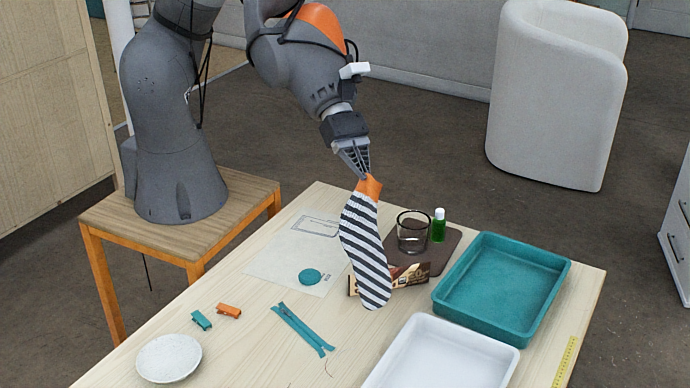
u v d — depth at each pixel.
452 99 4.184
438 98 4.197
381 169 3.392
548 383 1.146
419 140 3.681
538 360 1.194
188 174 1.481
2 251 2.769
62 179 2.801
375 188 1.024
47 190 2.745
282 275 1.407
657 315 2.429
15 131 2.527
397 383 1.143
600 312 2.446
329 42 1.035
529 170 3.276
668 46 5.135
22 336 2.327
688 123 3.892
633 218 2.998
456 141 3.671
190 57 1.382
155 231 1.485
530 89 3.058
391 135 3.734
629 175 3.344
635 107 4.092
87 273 2.643
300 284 1.381
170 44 1.343
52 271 2.653
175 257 1.431
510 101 3.160
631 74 4.590
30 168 2.638
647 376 2.169
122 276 2.628
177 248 1.429
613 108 2.919
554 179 3.229
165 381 1.116
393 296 1.350
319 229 1.558
